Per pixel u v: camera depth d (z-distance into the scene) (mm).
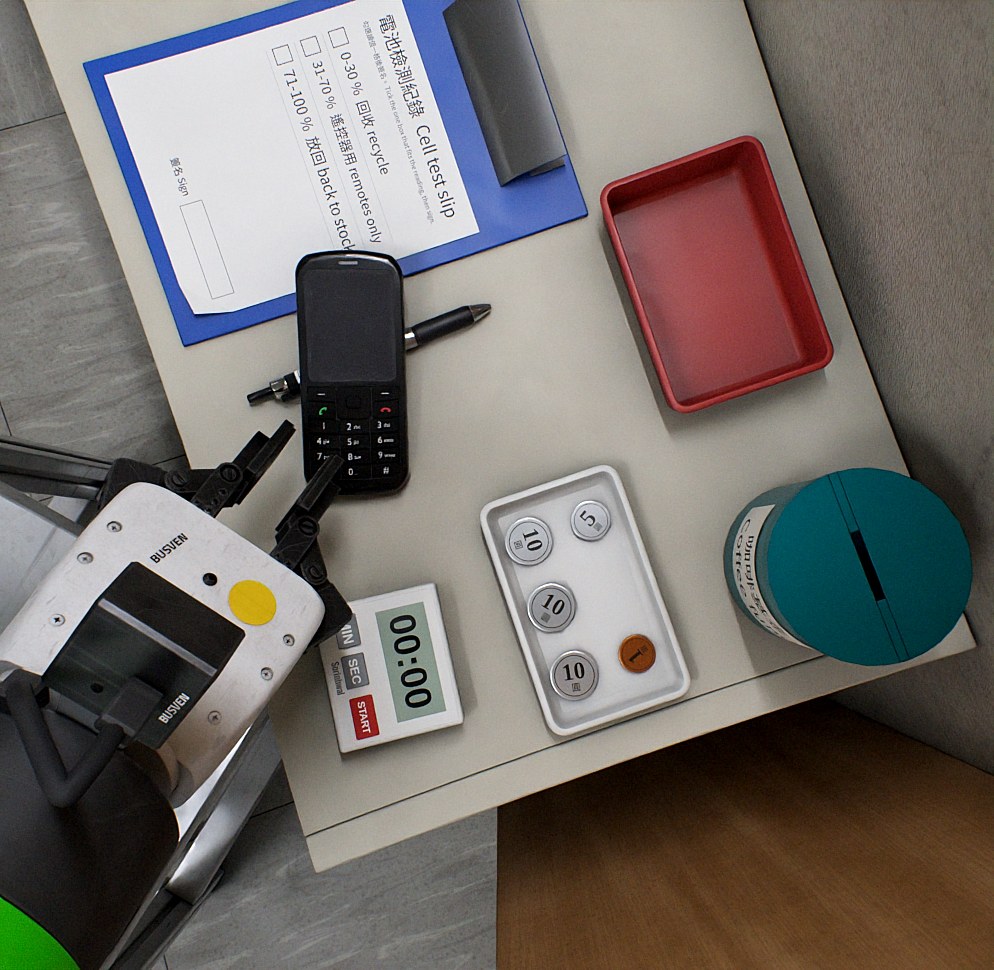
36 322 1317
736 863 596
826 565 468
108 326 1318
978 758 625
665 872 617
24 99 1336
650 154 580
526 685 559
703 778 776
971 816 563
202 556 428
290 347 571
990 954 429
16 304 1318
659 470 568
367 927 1270
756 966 474
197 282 569
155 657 314
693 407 540
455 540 564
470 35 571
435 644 541
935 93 434
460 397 570
